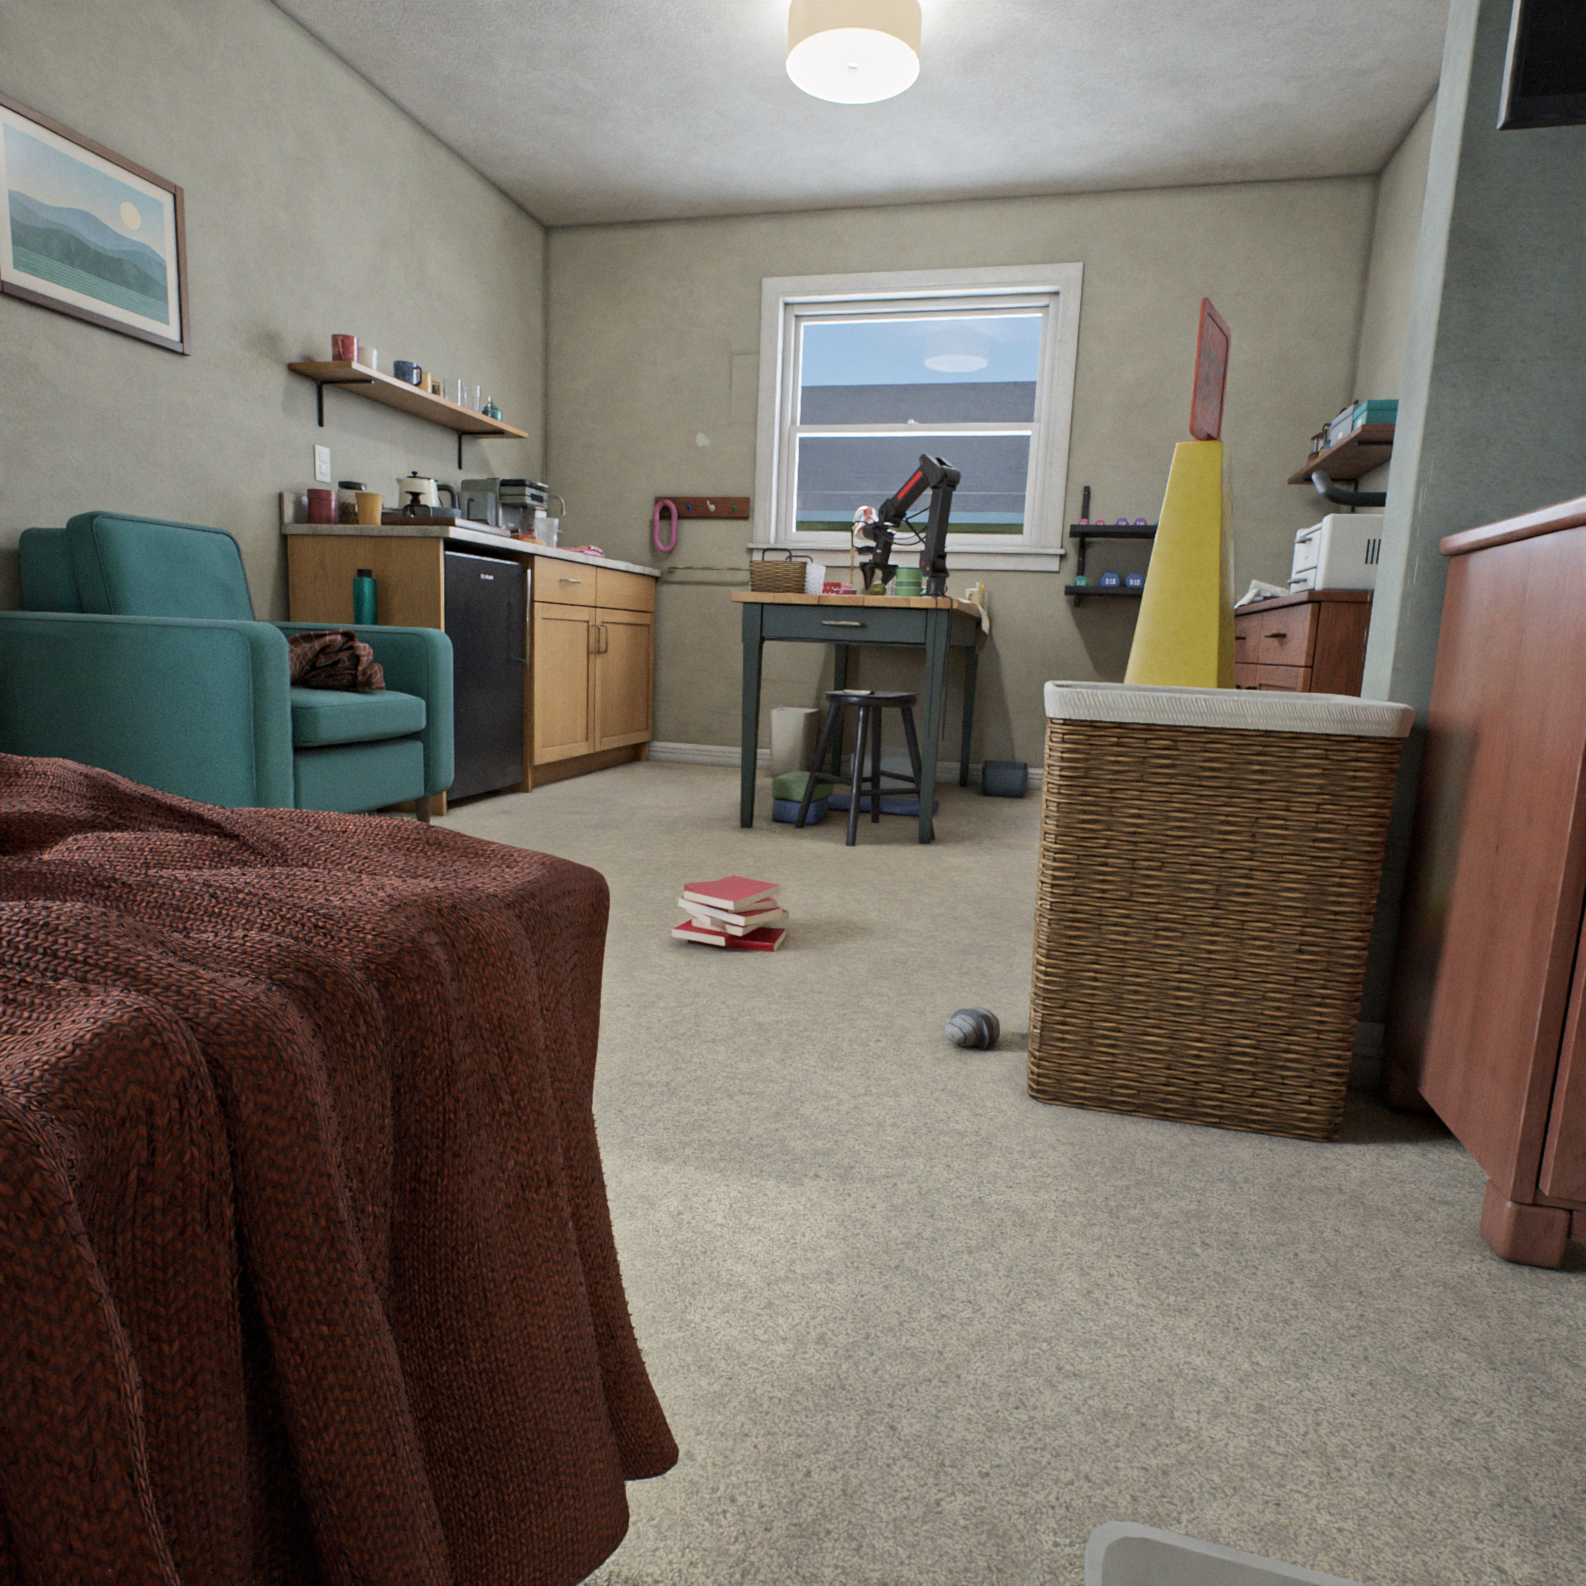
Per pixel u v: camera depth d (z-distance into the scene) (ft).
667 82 11.120
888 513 10.686
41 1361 0.750
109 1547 0.752
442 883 1.507
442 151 12.761
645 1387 1.639
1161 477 13.627
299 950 1.170
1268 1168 3.993
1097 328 13.572
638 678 15.253
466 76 11.170
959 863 9.386
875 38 9.058
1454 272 4.294
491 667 11.393
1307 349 12.984
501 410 13.577
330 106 10.844
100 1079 0.911
